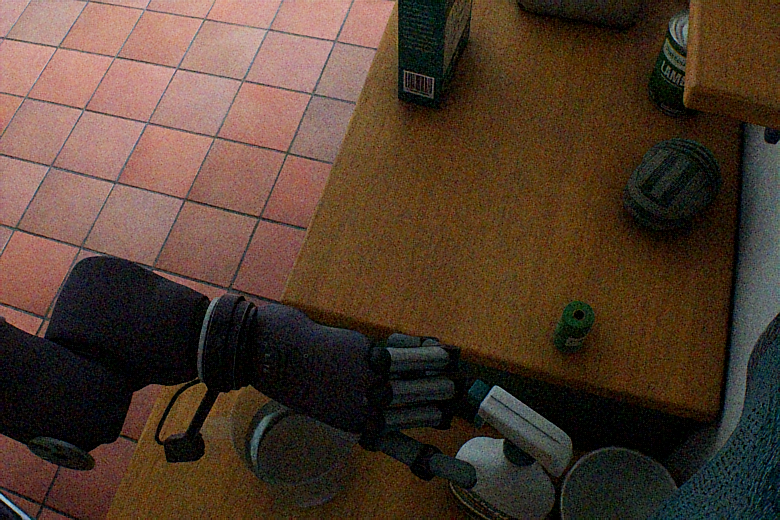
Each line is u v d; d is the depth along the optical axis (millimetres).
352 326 855
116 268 543
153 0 2421
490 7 1052
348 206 916
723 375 768
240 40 2289
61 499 1665
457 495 816
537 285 839
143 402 1761
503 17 1040
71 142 2167
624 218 867
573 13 1013
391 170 934
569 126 939
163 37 2332
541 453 614
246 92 2185
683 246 841
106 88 2254
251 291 1873
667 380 768
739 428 421
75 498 1664
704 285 815
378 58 1025
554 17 1031
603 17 1001
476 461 733
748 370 414
